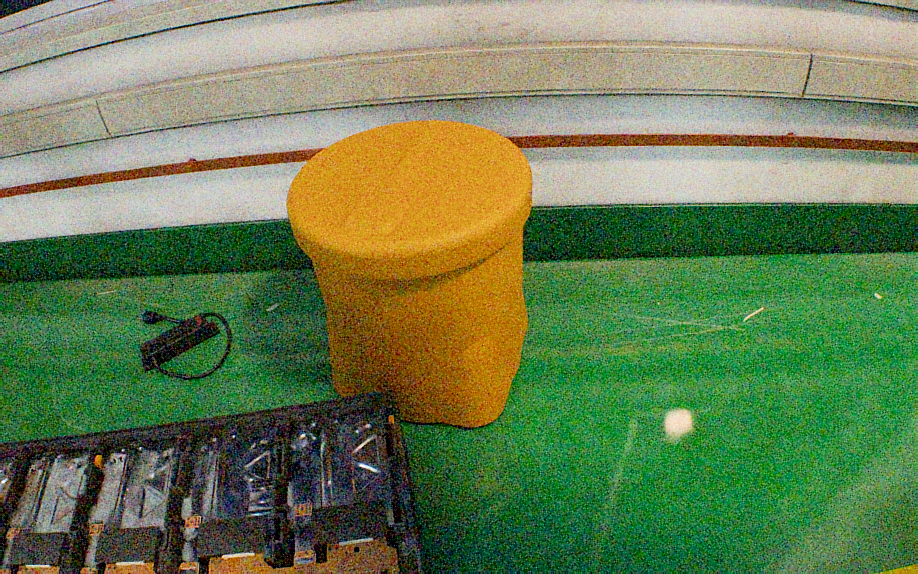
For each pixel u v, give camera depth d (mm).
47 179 1143
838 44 853
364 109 1020
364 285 730
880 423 822
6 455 762
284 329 1139
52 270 1328
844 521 709
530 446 888
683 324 1052
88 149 1088
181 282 1290
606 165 1073
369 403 794
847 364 927
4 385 1072
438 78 934
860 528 695
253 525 662
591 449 871
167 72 971
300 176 808
